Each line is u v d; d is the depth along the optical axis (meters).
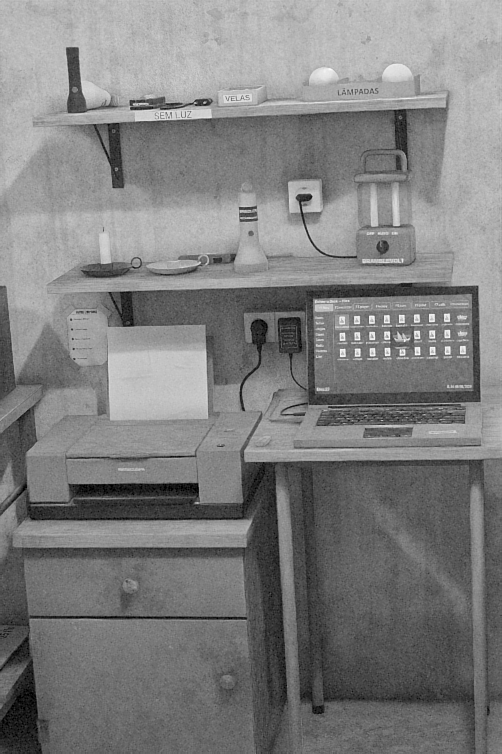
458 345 2.956
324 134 3.126
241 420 3.124
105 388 3.323
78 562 2.945
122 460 2.943
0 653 3.260
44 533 2.924
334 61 3.089
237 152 3.161
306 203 3.127
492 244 3.126
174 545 2.886
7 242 3.280
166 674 2.972
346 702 3.382
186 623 2.941
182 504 2.946
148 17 3.125
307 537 3.244
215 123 3.154
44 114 3.028
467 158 3.094
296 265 3.081
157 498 2.941
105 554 2.933
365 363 2.984
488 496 3.250
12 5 3.161
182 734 2.997
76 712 3.021
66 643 2.989
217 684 2.961
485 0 3.017
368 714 3.317
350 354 2.989
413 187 3.124
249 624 2.940
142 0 3.118
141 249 3.240
